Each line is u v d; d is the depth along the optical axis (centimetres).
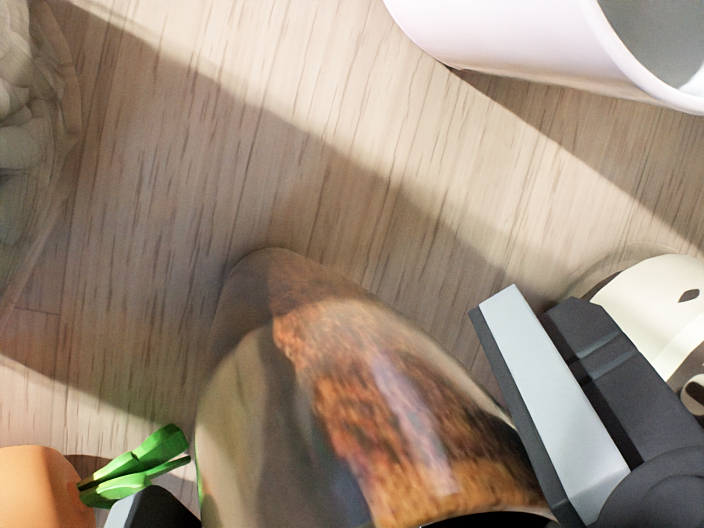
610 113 17.5
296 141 15.4
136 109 14.1
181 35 13.9
